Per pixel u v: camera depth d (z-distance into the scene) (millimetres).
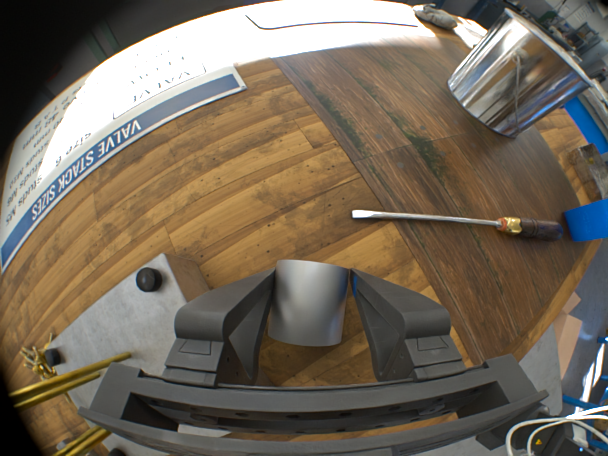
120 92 119
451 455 352
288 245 160
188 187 144
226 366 63
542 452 251
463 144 213
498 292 201
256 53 168
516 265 212
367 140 184
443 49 247
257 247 154
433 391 60
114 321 85
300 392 58
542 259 226
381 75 201
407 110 201
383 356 105
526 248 219
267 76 168
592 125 711
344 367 160
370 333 112
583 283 1581
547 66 111
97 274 115
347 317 165
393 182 185
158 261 97
